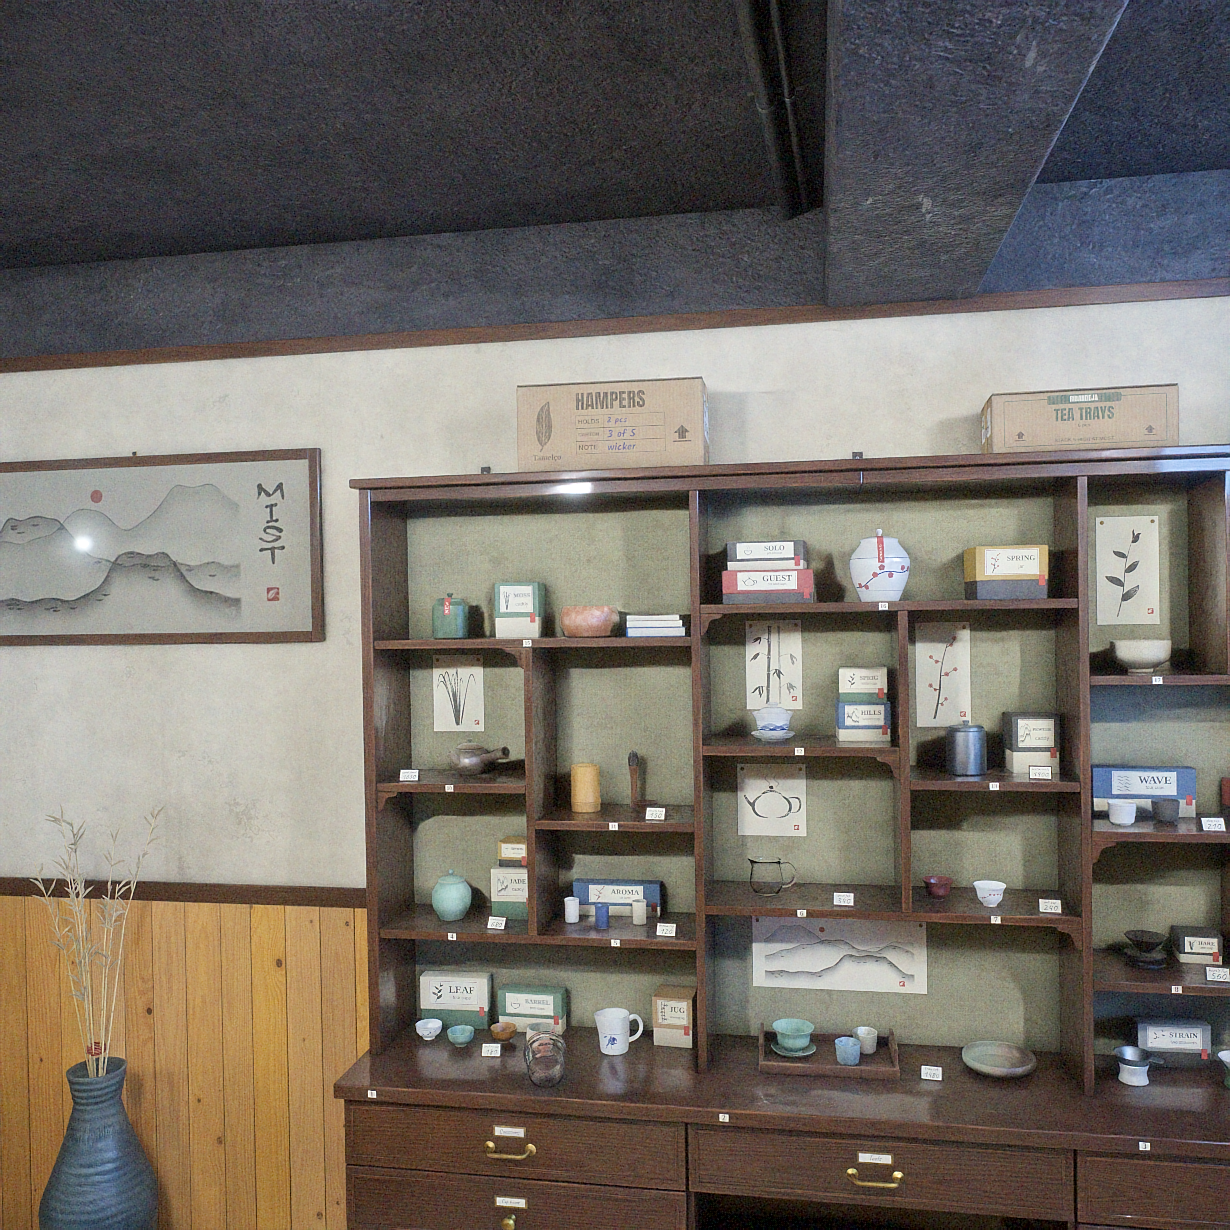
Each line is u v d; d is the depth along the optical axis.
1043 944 2.512
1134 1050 2.381
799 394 2.613
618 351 2.690
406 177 2.403
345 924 2.830
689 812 2.554
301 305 2.835
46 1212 2.658
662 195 2.534
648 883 2.632
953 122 1.598
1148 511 2.458
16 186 2.416
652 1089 2.350
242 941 2.883
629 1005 2.690
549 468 2.474
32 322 2.977
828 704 2.592
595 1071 2.446
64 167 2.319
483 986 2.702
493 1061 2.510
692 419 2.426
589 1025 2.709
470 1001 2.707
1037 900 2.417
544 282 2.718
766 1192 2.260
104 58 1.869
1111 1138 2.116
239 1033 2.888
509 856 2.641
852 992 2.592
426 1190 2.394
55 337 2.965
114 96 2.006
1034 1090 2.314
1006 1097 2.284
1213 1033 2.450
